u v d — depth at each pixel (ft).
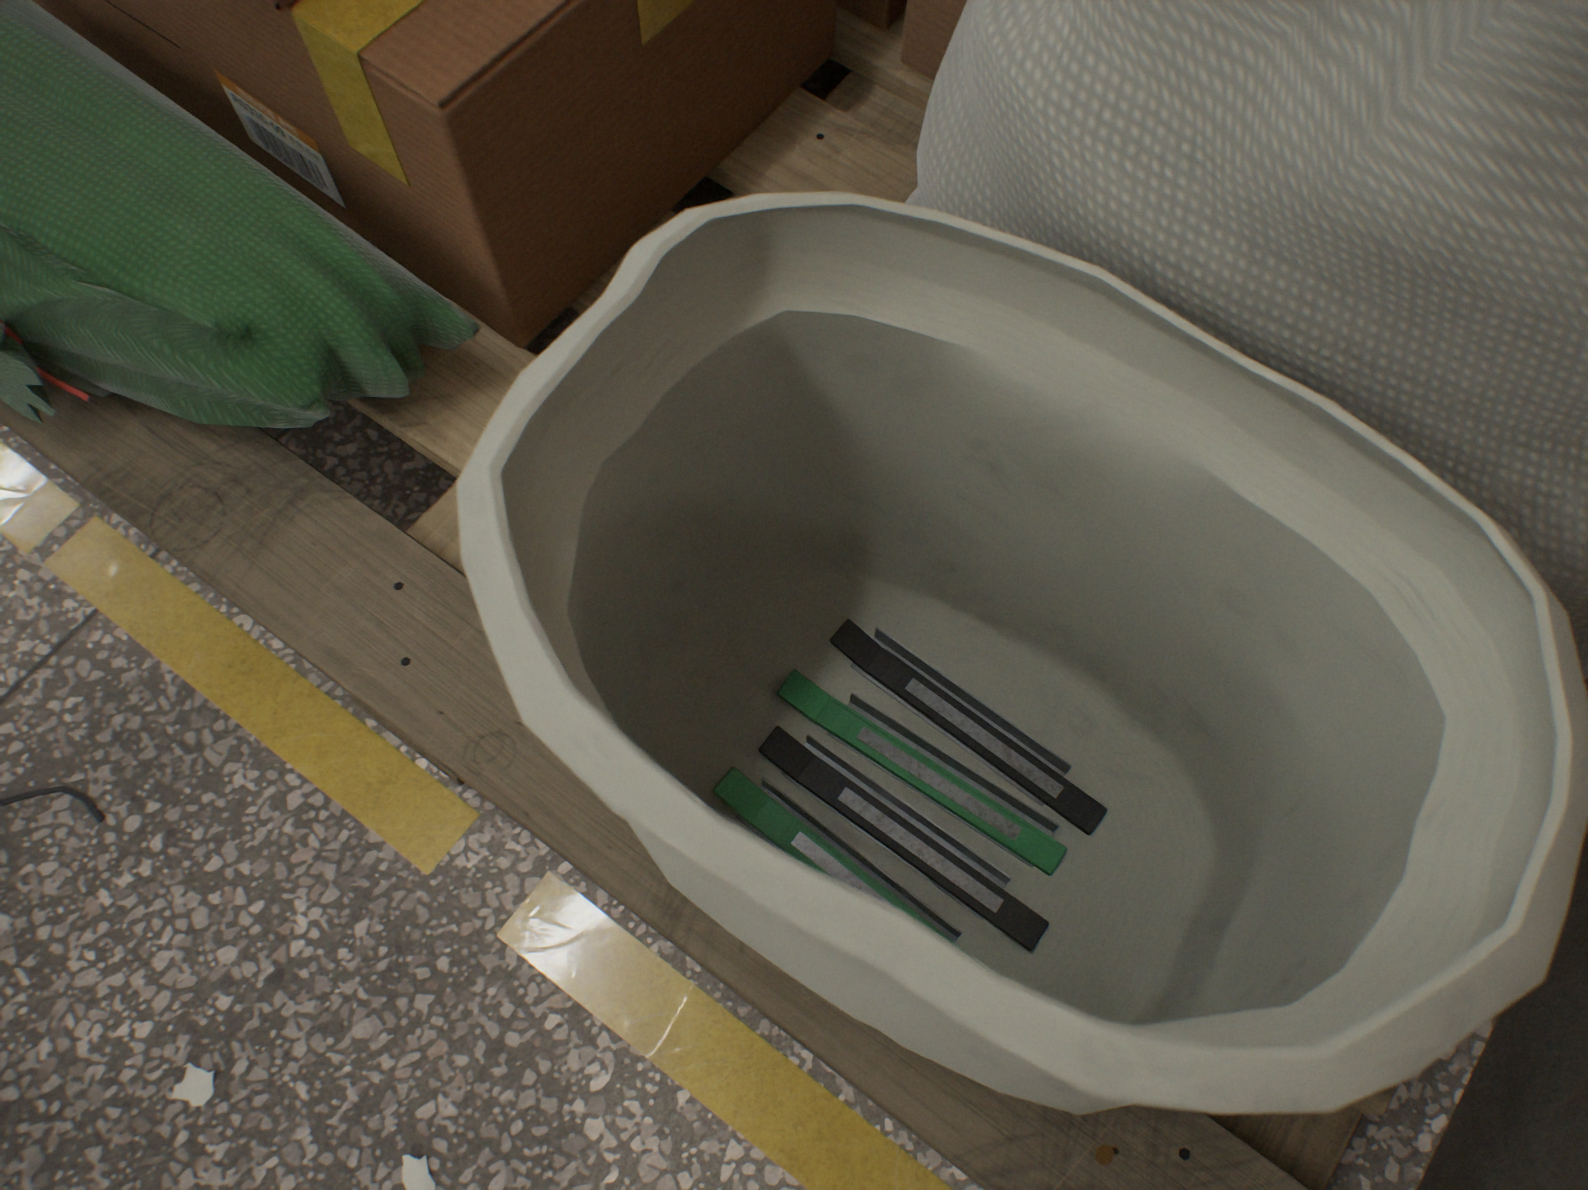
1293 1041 1.172
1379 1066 1.048
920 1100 1.937
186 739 2.611
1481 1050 2.373
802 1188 2.269
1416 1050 1.055
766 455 1.937
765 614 2.227
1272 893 1.782
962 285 1.497
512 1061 2.355
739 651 2.214
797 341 1.620
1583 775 1.147
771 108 2.748
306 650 2.239
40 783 2.570
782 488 2.026
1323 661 1.580
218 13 2.194
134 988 2.405
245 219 2.139
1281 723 1.795
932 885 2.053
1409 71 1.163
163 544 2.326
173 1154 2.285
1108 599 1.907
